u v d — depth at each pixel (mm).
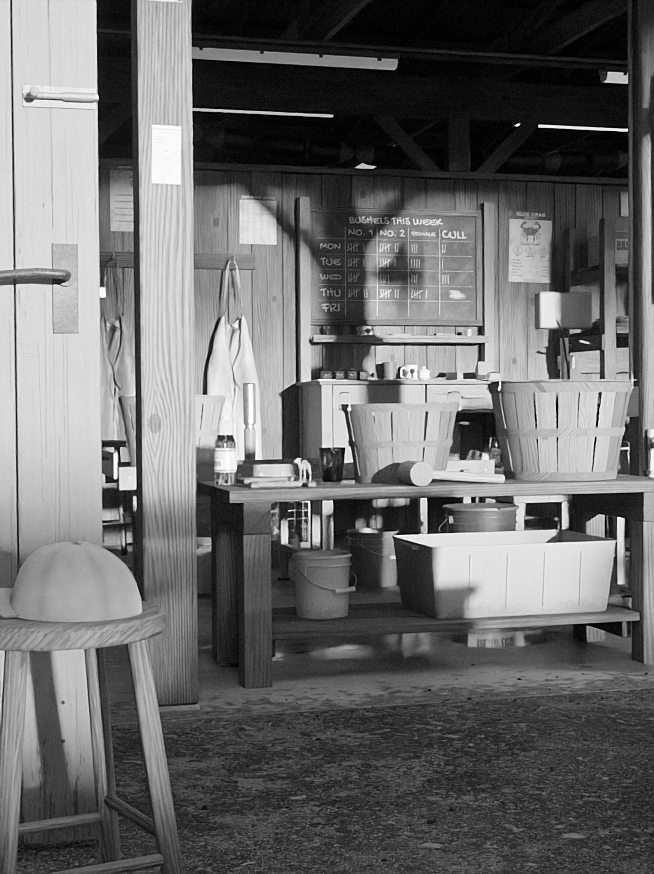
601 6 7184
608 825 2653
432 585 4186
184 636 3682
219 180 8066
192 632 3688
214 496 4141
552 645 4623
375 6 9877
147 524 3651
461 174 8436
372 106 8319
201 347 8057
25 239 2497
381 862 2449
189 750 3255
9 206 2490
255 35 10199
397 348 8368
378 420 4210
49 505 2516
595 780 2969
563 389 4238
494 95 8521
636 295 5815
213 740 3351
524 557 4227
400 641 4712
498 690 3907
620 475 4588
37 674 2517
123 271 7931
